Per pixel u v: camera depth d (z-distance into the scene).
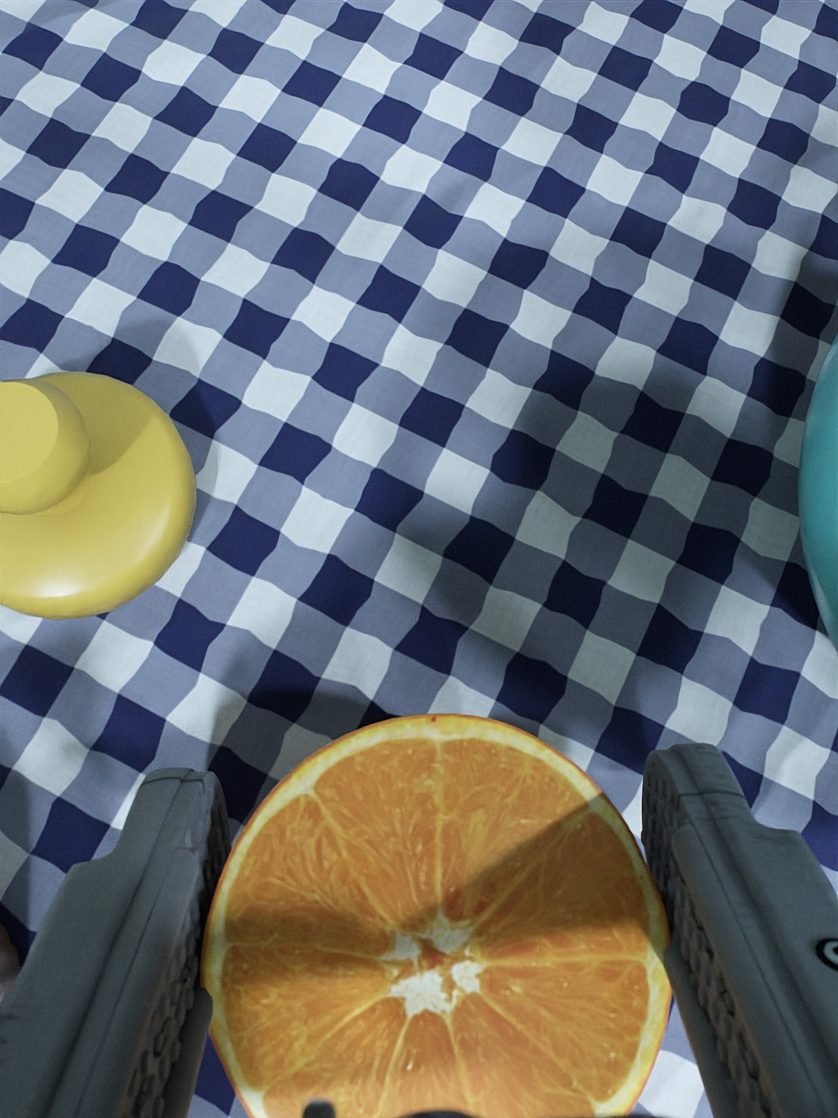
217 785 0.144
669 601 0.179
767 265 0.202
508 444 0.186
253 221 0.197
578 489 0.184
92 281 0.191
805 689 0.175
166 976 0.113
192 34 0.210
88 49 0.207
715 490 0.186
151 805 0.130
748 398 0.192
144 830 0.125
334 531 0.178
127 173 0.199
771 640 0.178
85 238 0.193
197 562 0.175
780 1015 0.091
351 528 0.179
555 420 0.188
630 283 0.198
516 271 0.197
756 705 0.174
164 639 0.170
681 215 0.204
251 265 0.193
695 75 0.216
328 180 0.201
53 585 0.158
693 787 0.129
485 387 0.189
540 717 0.171
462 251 0.198
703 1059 0.112
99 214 0.195
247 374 0.186
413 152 0.204
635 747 0.170
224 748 0.166
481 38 0.214
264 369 0.187
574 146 0.207
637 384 0.191
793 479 0.187
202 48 0.209
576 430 0.187
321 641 0.172
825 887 0.107
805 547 0.145
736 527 0.184
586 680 0.173
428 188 0.202
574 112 0.210
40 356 0.185
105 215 0.195
